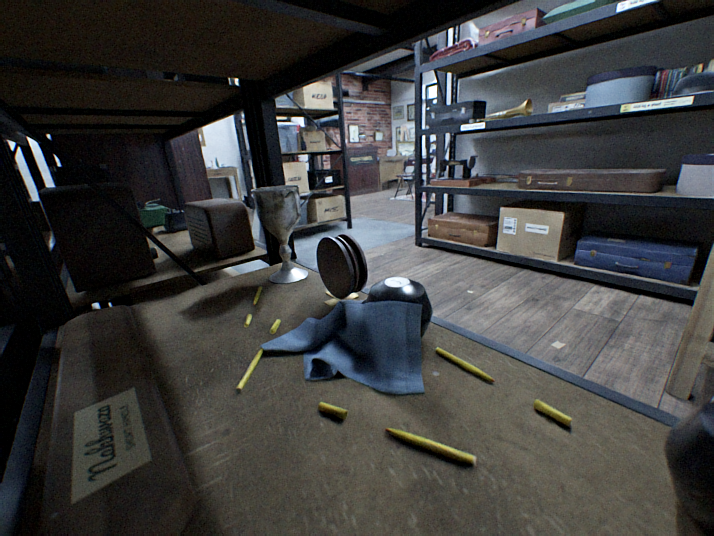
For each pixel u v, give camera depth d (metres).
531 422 0.358
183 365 0.503
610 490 0.283
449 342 0.515
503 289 2.089
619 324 1.614
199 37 0.513
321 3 0.406
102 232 0.822
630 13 1.765
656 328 1.559
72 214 0.776
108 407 0.374
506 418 0.365
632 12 1.753
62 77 0.680
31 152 1.682
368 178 7.434
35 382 0.484
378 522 0.271
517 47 2.249
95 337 0.535
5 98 0.819
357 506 0.284
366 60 0.554
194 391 0.443
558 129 2.497
